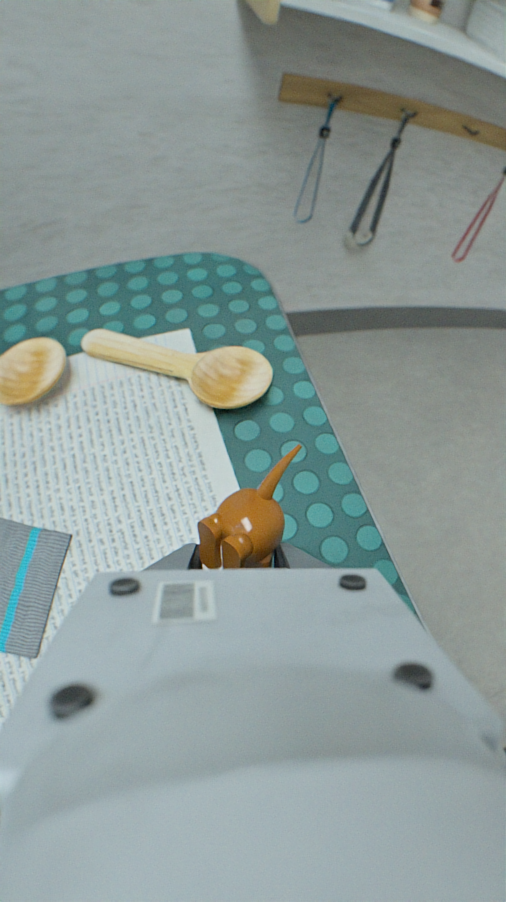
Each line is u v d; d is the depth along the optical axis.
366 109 0.612
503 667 1.274
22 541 0.197
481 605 1.296
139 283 0.272
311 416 0.317
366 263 1.095
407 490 1.287
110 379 0.247
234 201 0.707
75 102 0.336
